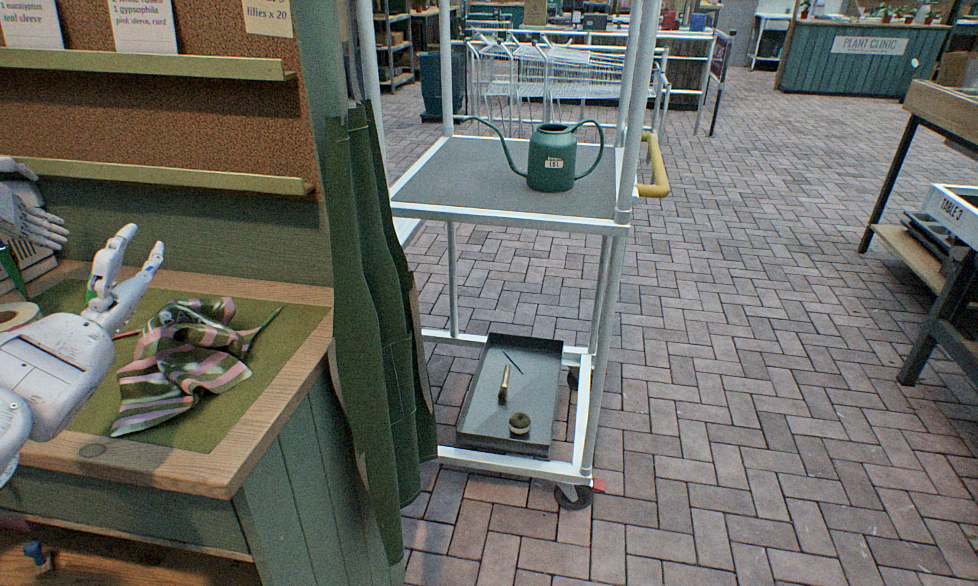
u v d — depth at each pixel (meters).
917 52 7.244
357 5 1.084
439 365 2.395
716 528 1.715
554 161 1.338
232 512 0.740
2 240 1.006
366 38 1.112
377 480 1.015
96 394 0.791
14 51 0.879
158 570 1.083
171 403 0.767
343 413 0.999
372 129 0.868
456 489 1.831
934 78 9.184
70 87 0.938
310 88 0.754
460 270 3.144
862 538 1.691
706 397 2.239
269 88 0.875
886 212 3.997
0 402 0.488
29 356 0.535
